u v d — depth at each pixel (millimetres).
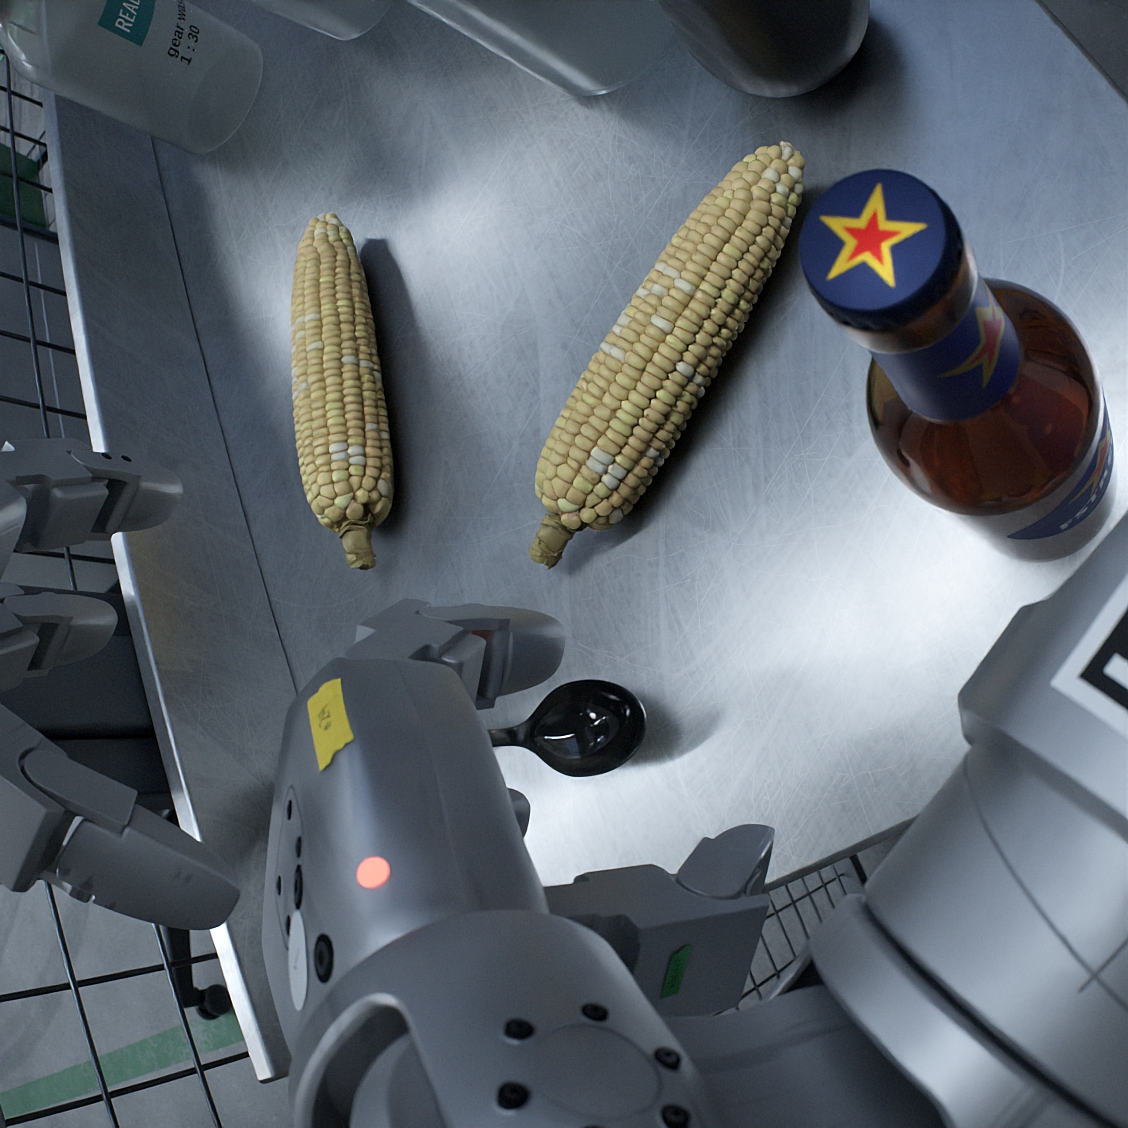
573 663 443
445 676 210
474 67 513
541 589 456
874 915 140
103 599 492
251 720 499
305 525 545
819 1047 132
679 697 414
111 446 512
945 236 146
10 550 246
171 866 216
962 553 356
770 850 234
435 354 505
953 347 172
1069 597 124
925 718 358
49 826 202
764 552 399
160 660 470
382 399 504
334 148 568
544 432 464
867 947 126
